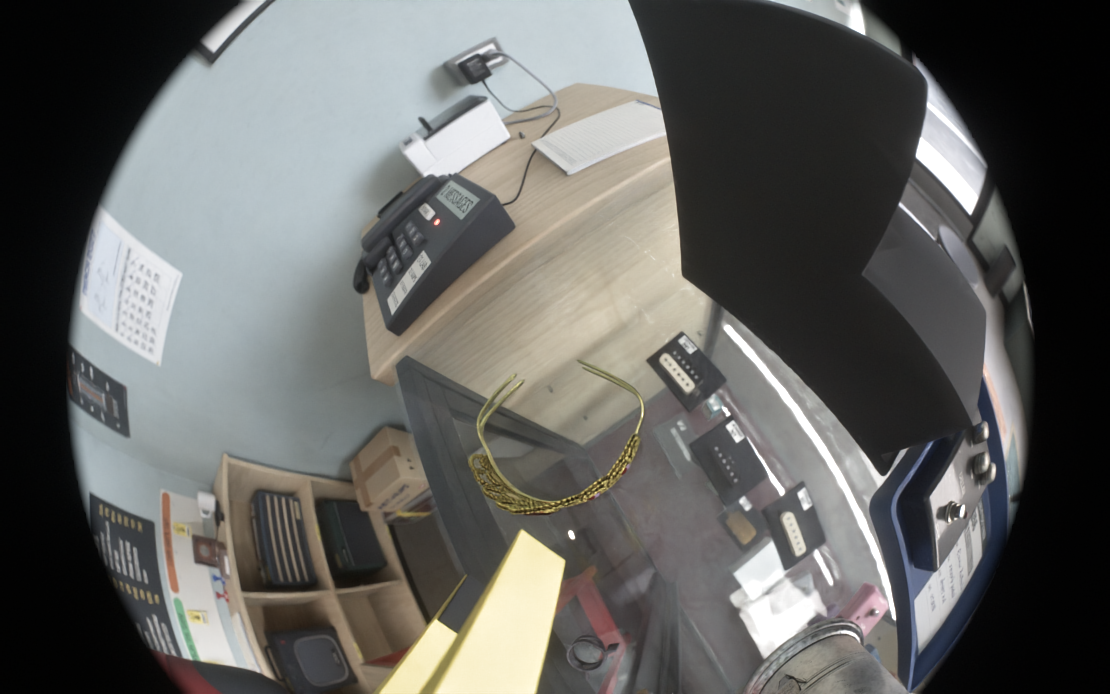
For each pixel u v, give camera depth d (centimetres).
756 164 8.7
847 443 75.8
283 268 49.1
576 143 34.1
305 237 47.8
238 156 23.5
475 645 5.6
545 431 69.5
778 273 12.6
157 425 37.2
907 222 6.1
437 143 37.8
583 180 31.7
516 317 38.9
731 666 54.2
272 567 67.0
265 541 71.3
